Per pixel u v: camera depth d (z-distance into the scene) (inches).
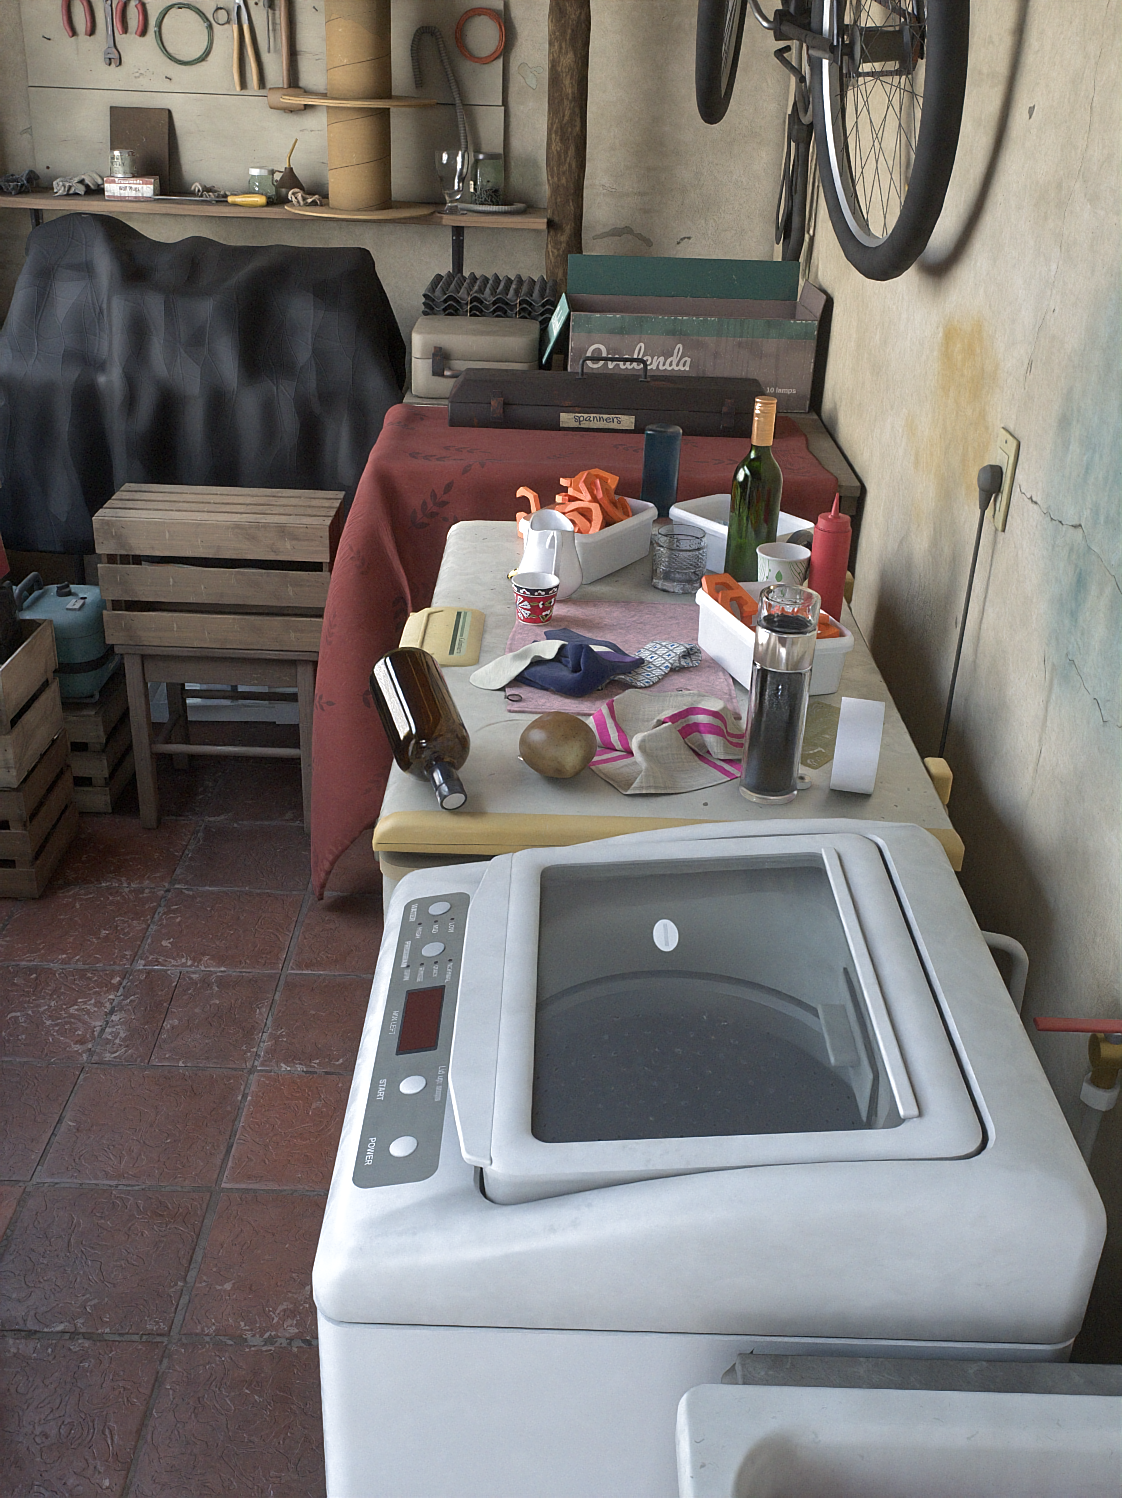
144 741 127.04
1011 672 71.49
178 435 128.43
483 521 99.95
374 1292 40.33
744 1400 37.28
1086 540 62.04
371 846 129.83
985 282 78.27
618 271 128.59
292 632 121.90
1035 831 67.16
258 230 151.72
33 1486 72.58
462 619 82.84
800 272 139.69
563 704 73.16
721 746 68.27
